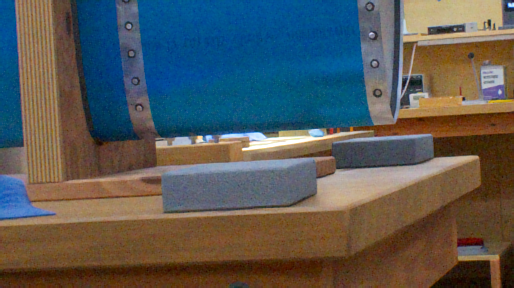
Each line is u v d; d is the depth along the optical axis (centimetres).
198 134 137.7
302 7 131.1
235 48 133.1
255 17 132.2
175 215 104.5
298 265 105.2
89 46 136.4
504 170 655.7
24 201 122.1
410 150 159.9
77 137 135.4
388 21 137.8
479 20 658.3
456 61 660.9
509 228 655.3
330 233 101.5
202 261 103.9
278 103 133.4
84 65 136.8
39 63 132.3
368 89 131.1
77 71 136.4
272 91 133.1
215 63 133.7
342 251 101.3
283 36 131.8
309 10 131.0
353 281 115.0
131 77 136.0
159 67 135.1
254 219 102.9
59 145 131.9
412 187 127.1
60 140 131.8
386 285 128.0
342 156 161.8
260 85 133.2
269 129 135.9
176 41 134.3
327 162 147.5
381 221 112.5
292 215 102.2
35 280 110.3
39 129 132.3
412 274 141.0
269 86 133.0
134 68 135.7
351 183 129.6
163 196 105.2
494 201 656.8
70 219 106.6
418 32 665.2
